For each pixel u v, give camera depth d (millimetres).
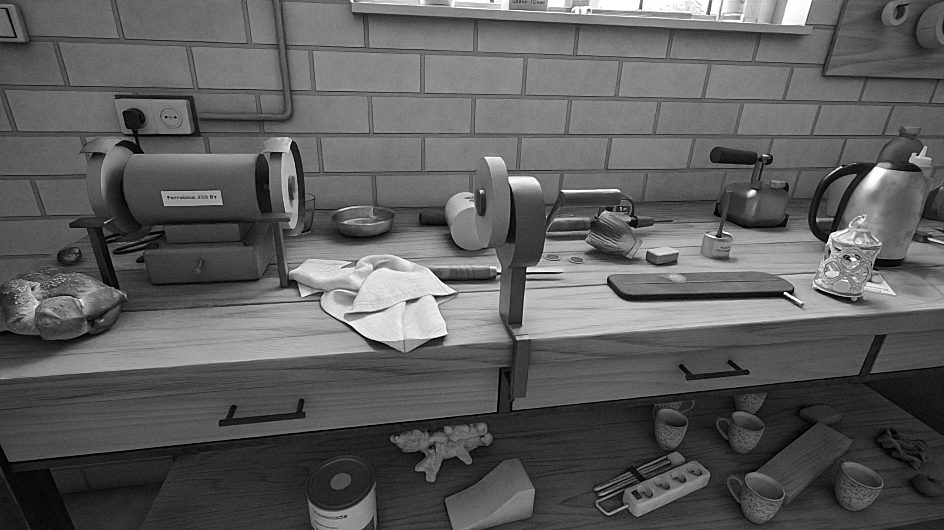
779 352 833
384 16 1064
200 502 1147
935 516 1176
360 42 1076
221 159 781
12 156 1042
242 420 648
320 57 1073
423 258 938
